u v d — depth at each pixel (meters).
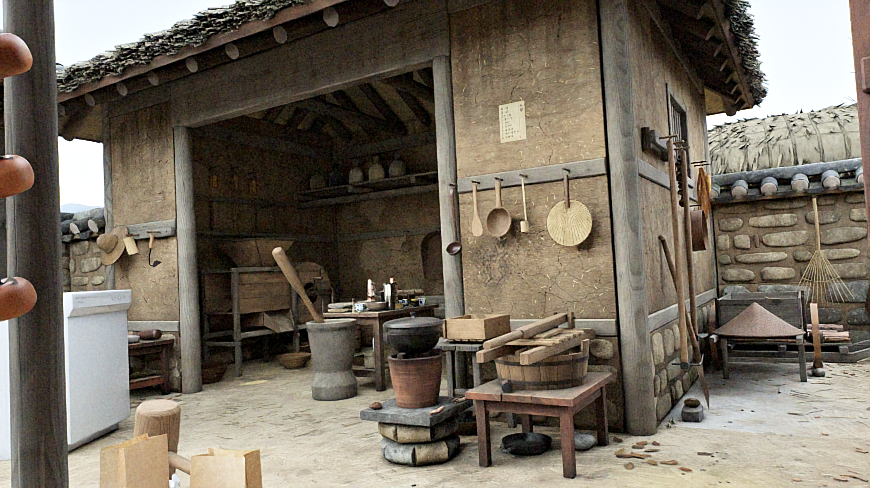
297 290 4.215
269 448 3.197
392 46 3.900
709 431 3.080
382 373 4.587
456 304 3.630
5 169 0.752
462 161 3.642
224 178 6.664
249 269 5.847
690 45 4.803
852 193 5.196
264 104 4.522
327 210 8.084
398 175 6.758
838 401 3.549
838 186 5.142
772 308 4.204
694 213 4.391
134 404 4.591
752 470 2.492
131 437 3.588
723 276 5.703
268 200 7.195
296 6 3.447
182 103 4.998
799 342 3.610
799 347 4.135
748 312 3.951
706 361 4.726
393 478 2.627
